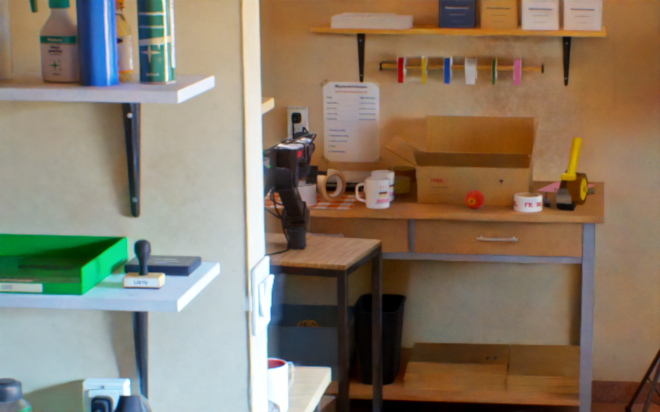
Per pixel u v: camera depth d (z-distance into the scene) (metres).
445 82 5.637
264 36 5.764
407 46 5.729
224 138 2.556
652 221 5.794
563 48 5.677
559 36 5.677
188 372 2.649
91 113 2.565
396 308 5.653
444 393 5.397
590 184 5.707
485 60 5.717
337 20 5.492
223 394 2.652
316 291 5.957
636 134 5.730
